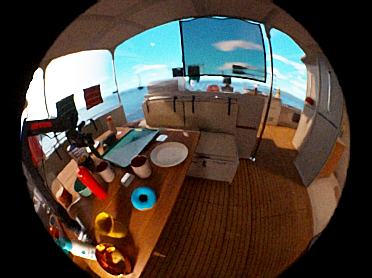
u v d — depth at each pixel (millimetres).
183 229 723
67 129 229
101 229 146
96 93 1034
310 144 736
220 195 1006
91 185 254
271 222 561
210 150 971
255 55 681
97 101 1092
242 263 298
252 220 671
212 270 314
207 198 997
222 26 584
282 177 983
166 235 668
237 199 924
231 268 286
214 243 567
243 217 730
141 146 619
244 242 497
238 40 622
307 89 783
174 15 522
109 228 183
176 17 571
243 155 1466
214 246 540
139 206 272
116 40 759
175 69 2644
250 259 305
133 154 555
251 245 441
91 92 941
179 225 761
